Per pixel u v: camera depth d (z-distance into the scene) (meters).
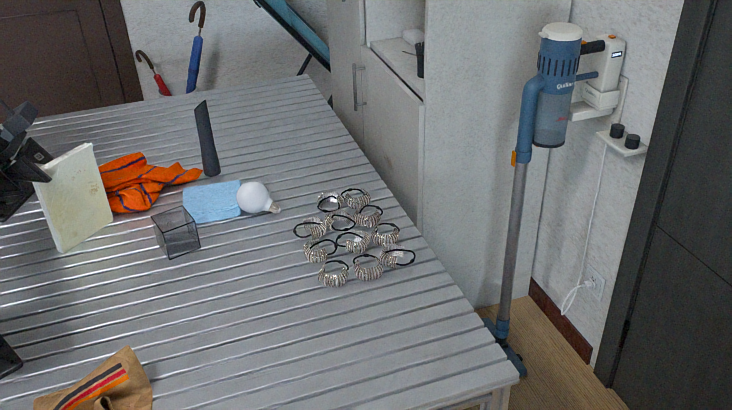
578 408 1.949
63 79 2.882
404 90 1.868
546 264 2.216
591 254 1.949
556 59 1.546
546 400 1.976
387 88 2.003
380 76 2.042
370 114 2.229
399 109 1.939
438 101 1.793
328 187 1.689
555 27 1.550
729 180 1.398
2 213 1.616
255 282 1.389
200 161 1.819
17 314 1.329
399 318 1.287
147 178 1.659
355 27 2.183
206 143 1.708
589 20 1.730
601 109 1.668
